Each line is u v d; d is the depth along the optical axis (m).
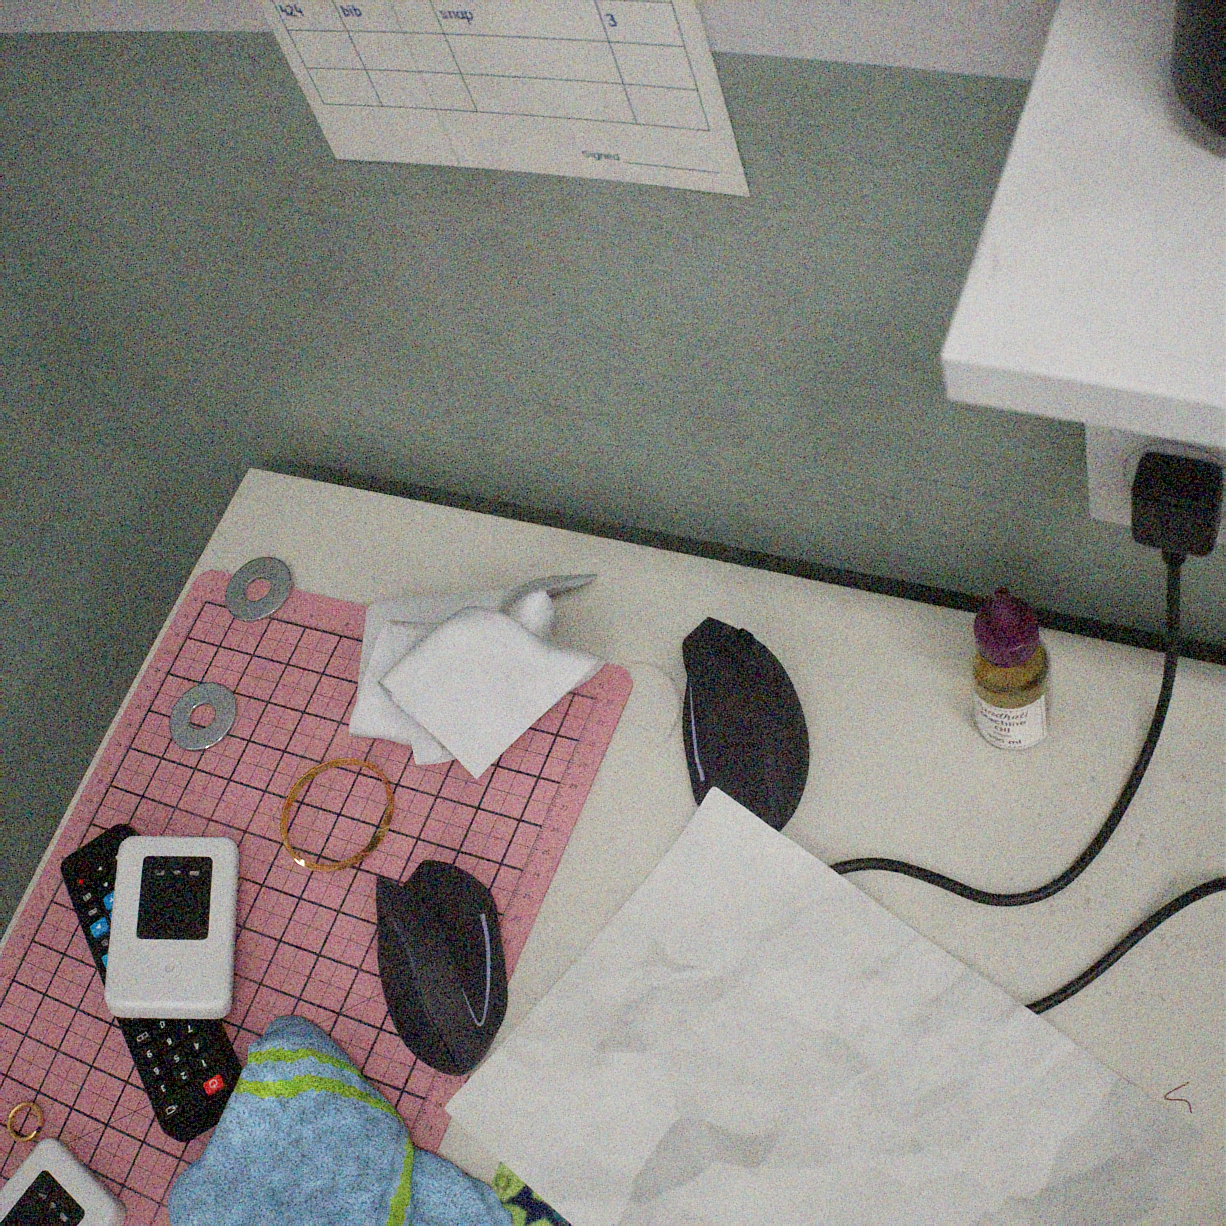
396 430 0.990
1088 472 0.691
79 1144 0.842
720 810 0.841
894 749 0.846
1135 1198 0.699
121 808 0.947
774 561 0.953
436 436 0.978
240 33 0.720
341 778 0.919
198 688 0.974
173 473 1.171
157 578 1.215
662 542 0.985
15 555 1.074
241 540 1.032
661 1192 0.757
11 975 0.907
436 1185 0.769
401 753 0.918
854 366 0.767
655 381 0.842
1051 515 0.807
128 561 1.181
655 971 0.817
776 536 0.928
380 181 0.781
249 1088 0.787
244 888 0.898
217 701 0.965
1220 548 0.773
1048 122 0.441
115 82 0.786
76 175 0.874
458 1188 0.768
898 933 0.792
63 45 0.773
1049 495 0.794
